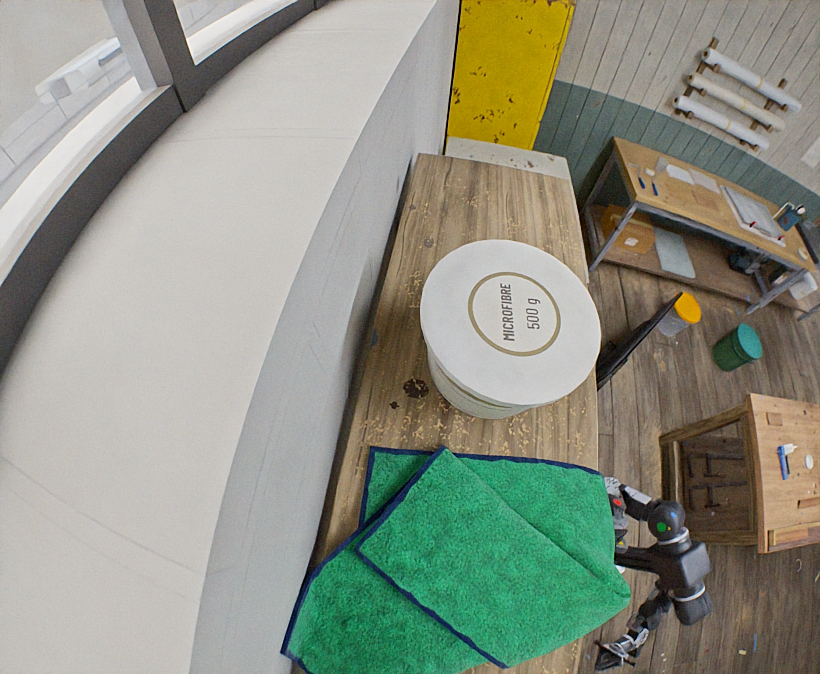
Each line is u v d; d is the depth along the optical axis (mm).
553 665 211
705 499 1689
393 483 280
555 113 2190
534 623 213
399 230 410
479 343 244
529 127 1471
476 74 1287
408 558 246
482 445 300
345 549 251
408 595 232
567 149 2439
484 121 1496
